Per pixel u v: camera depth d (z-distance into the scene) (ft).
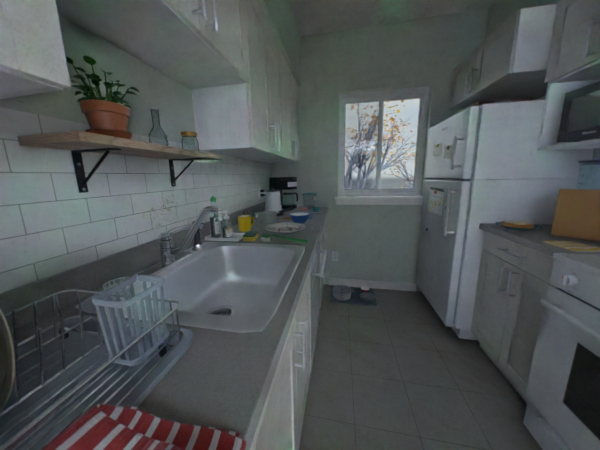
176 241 3.401
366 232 7.920
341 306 7.121
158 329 1.340
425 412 3.887
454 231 5.153
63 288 2.003
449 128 5.460
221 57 2.792
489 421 3.713
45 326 1.728
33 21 1.041
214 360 1.370
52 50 1.113
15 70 0.998
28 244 1.809
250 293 3.344
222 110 3.723
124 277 2.341
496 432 3.551
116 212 2.529
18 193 1.747
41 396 1.141
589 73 3.740
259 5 3.917
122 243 2.605
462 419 3.757
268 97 4.458
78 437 0.853
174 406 1.096
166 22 2.132
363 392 4.279
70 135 1.625
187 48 2.570
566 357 2.811
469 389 4.277
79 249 2.171
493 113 4.507
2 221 1.665
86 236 2.230
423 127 7.173
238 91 3.611
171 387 1.197
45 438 0.955
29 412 1.066
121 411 0.973
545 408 3.080
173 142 3.379
